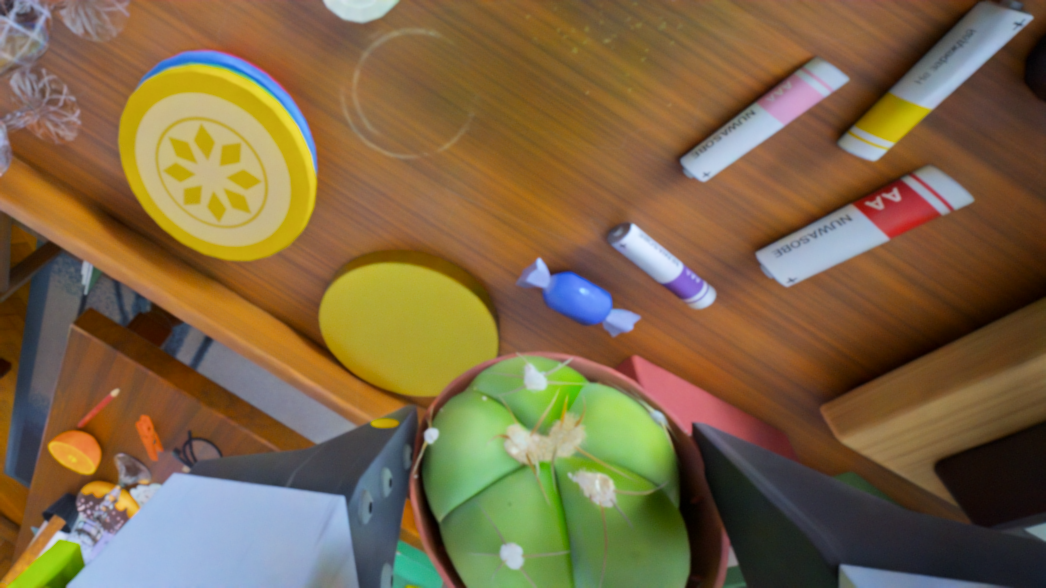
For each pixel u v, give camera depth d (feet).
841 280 0.587
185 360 4.498
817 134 0.518
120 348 1.908
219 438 1.992
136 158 0.717
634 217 0.623
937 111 0.479
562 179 0.625
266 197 0.683
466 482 0.388
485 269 0.730
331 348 0.870
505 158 0.633
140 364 1.900
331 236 0.784
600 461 0.354
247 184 0.681
